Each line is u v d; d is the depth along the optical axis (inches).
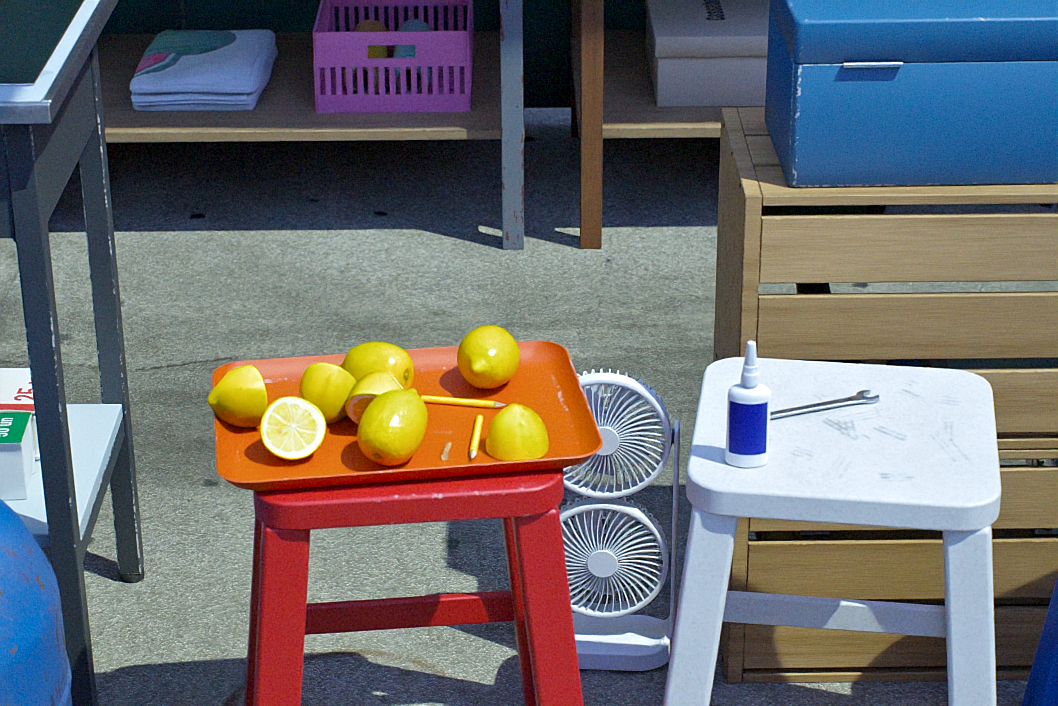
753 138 97.48
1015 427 95.88
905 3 91.04
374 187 158.11
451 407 86.84
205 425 124.78
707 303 139.58
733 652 100.54
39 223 86.95
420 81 150.68
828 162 91.48
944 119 90.84
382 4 160.03
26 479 96.84
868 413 86.46
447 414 86.30
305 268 144.94
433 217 152.88
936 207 154.09
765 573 98.82
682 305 139.32
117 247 148.32
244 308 139.24
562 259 146.09
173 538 113.41
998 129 91.09
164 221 152.47
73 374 130.80
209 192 157.38
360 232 150.49
